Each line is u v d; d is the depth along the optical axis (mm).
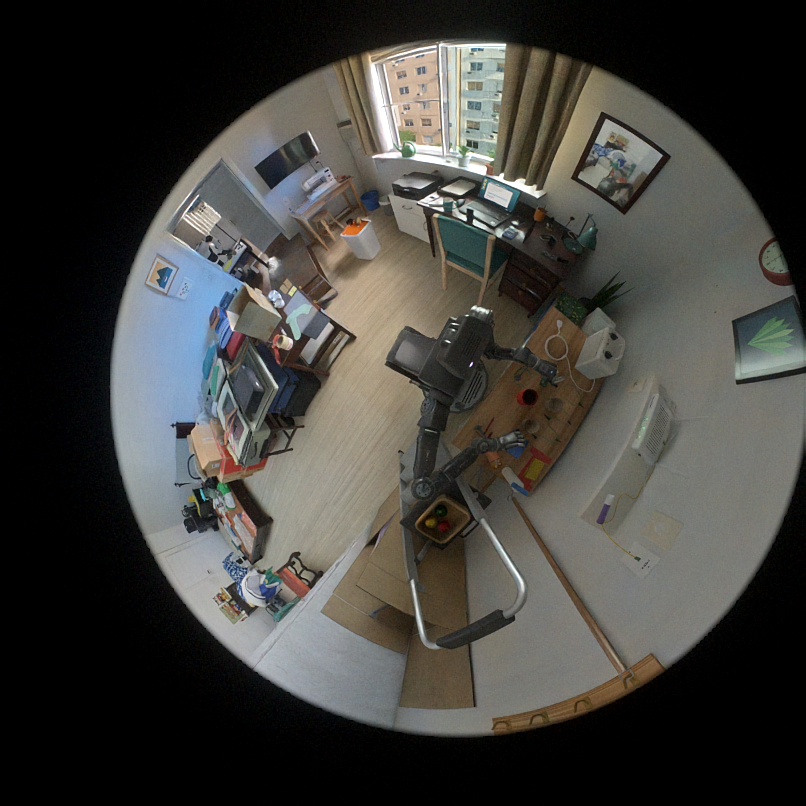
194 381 1028
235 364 1040
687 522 181
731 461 132
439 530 780
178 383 723
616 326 1267
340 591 554
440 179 1126
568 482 792
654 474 392
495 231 1077
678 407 421
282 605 1080
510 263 1284
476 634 217
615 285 1149
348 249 1884
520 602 244
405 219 1583
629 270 1011
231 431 911
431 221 1478
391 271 1841
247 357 1081
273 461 1635
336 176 1162
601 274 1270
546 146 464
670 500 277
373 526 1235
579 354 1030
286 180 763
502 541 848
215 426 999
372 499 1627
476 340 546
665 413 388
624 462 409
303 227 1495
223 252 950
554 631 221
